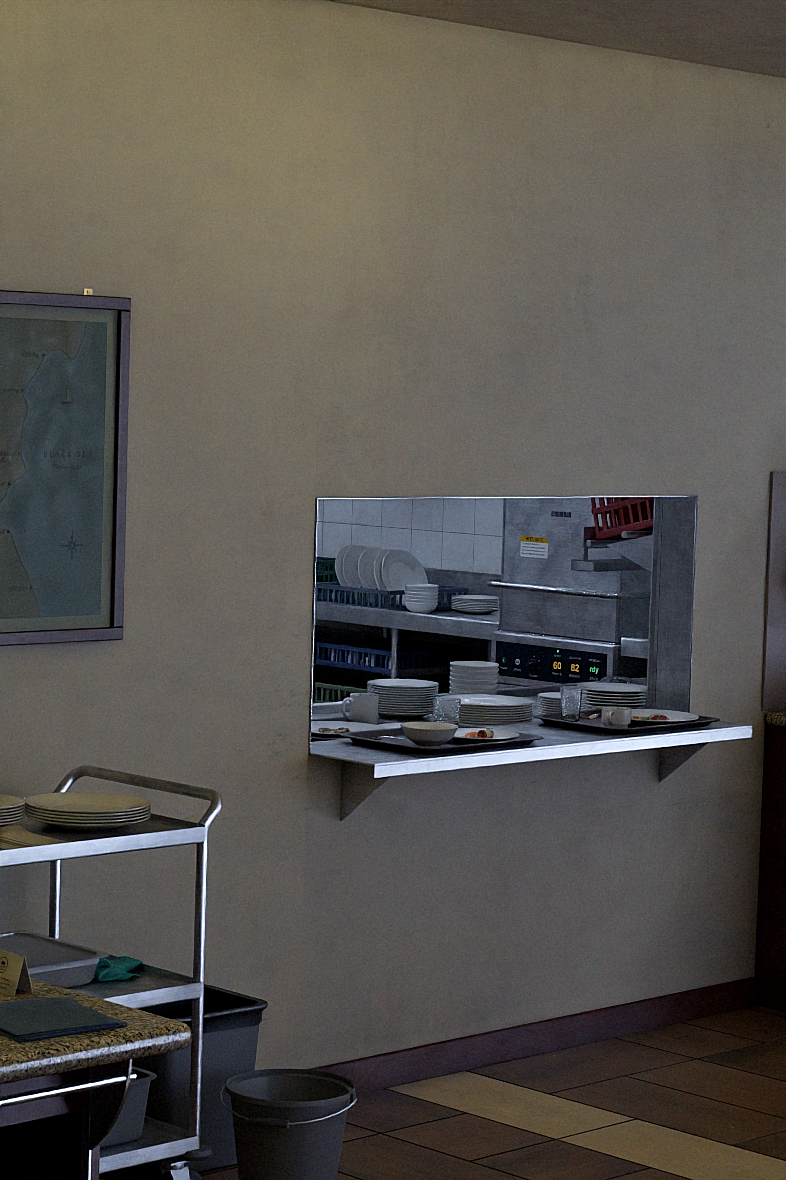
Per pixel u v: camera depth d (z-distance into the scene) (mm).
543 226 7245
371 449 6858
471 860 7231
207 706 6537
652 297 7579
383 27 6779
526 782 7361
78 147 6142
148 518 6365
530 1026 7428
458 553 12118
